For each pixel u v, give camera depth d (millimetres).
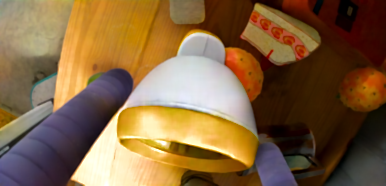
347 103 292
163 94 89
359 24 297
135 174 374
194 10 262
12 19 1005
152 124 82
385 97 233
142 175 375
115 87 77
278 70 323
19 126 660
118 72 88
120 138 98
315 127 362
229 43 306
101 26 287
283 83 330
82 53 298
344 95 291
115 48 299
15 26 1022
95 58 302
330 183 347
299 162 282
